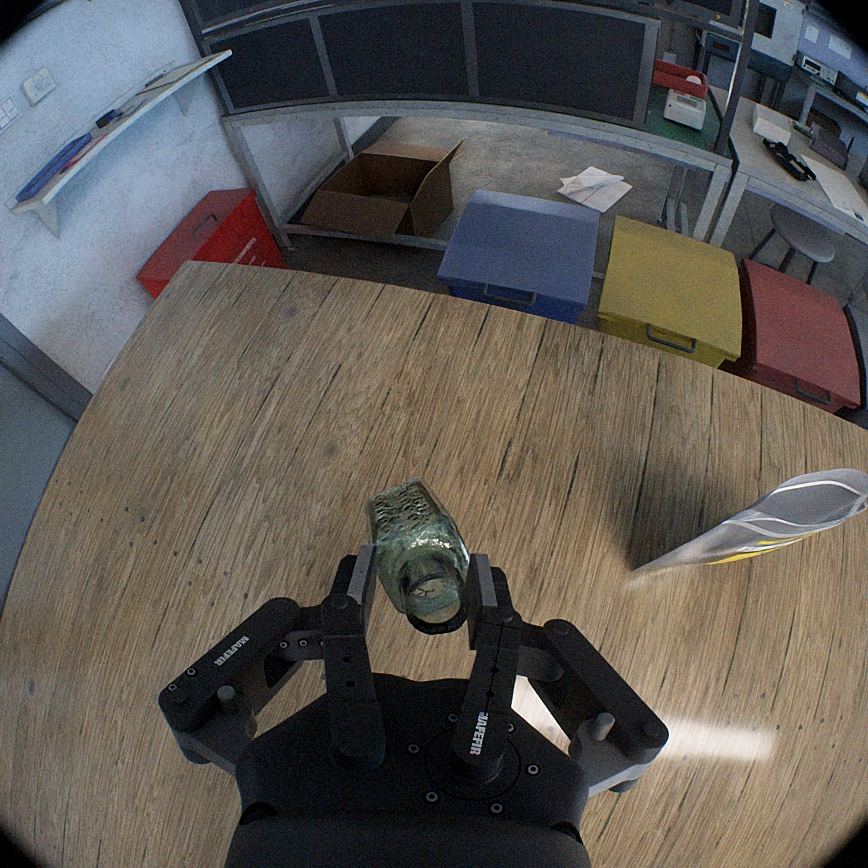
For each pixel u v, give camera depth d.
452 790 0.077
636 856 0.267
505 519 0.442
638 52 0.677
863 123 1.590
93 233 0.983
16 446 1.046
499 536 0.435
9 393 0.981
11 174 0.625
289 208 1.790
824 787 0.240
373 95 1.039
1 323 0.772
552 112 0.928
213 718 0.092
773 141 0.867
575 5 0.624
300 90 1.068
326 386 0.534
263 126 1.465
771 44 1.363
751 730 0.305
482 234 1.018
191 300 0.644
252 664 0.109
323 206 1.653
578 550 0.419
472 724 0.088
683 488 0.430
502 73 0.872
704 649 0.356
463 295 1.050
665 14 0.551
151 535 0.475
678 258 0.933
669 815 0.283
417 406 0.508
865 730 0.254
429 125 2.320
